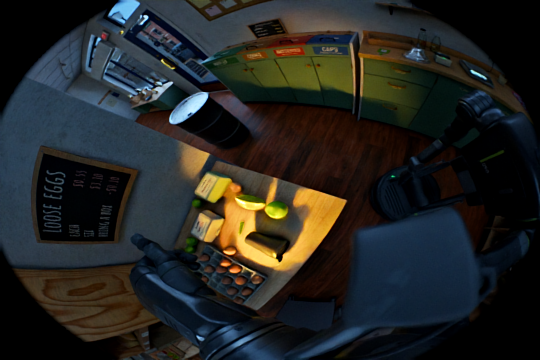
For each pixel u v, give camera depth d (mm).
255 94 1552
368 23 323
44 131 120
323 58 695
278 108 1666
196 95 1201
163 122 2792
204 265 576
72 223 246
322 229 471
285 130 1547
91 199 303
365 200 1105
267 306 1099
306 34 626
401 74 485
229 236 590
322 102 1313
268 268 496
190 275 84
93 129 251
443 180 836
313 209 501
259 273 478
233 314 53
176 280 74
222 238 600
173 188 601
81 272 232
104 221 355
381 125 1171
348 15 306
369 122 1224
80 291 147
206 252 582
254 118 1757
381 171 1103
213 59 963
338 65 719
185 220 704
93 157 287
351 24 402
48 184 167
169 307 51
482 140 135
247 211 589
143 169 454
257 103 1821
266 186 586
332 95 1134
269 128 1630
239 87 1463
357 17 297
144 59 1298
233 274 523
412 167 612
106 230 364
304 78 1018
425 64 301
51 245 165
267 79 1183
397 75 511
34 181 124
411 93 592
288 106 1621
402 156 1046
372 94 815
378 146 1153
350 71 736
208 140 1531
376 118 1091
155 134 433
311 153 1381
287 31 691
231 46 995
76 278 187
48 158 153
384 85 661
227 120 1364
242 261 540
